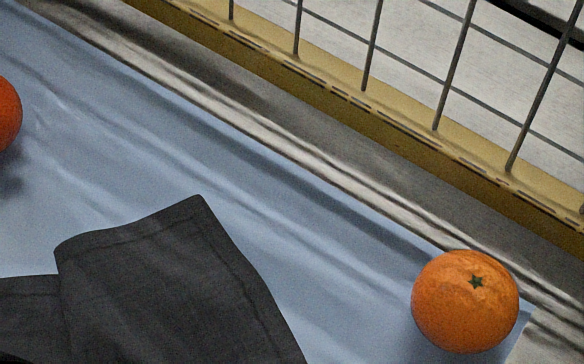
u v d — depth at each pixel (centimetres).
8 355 37.2
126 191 47.1
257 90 52.0
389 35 55.5
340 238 46.4
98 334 39.9
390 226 47.1
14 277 43.4
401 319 43.9
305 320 43.5
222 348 42.2
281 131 50.4
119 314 41.5
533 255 46.9
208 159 48.7
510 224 47.9
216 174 48.1
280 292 44.3
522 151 50.9
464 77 53.9
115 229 45.2
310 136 50.3
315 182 48.3
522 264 46.5
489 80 53.9
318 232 46.5
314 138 50.3
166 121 50.0
